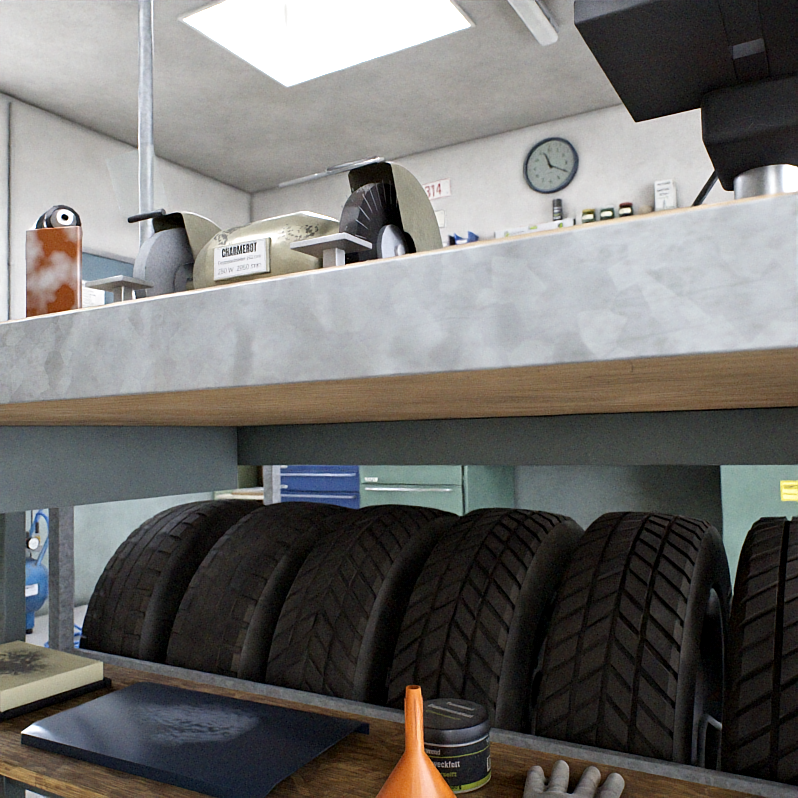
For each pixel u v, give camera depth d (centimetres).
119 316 31.9
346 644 119.7
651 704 94.9
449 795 69.0
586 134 393.1
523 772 84.9
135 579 149.0
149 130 130.1
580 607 105.8
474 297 23.4
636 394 44.4
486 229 420.8
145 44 130.5
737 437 77.6
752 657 91.9
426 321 24.3
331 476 411.4
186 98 366.7
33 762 90.5
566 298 21.9
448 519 145.7
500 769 85.8
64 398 33.6
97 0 284.1
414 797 67.2
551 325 22.1
